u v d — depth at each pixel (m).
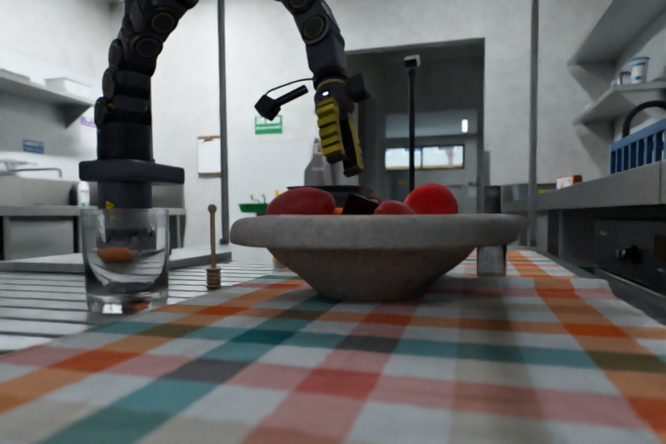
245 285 0.644
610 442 0.196
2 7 3.157
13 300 0.547
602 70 3.088
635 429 0.208
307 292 0.581
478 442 0.197
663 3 2.237
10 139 3.215
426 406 0.234
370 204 0.533
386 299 0.517
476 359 0.309
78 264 0.798
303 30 0.619
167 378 0.277
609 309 0.466
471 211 11.195
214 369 0.293
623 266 0.943
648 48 2.516
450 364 0.299
